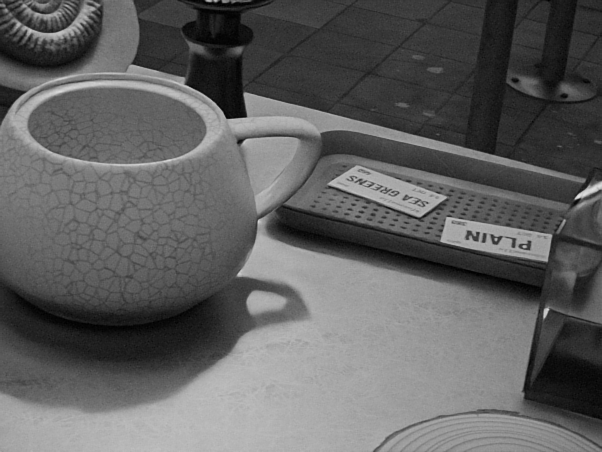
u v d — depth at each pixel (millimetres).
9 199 673
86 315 680
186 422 640
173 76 960
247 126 721
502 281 769
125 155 777
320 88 3481
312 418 651
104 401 647
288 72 3547
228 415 647
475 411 647
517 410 669
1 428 623
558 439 634
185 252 673
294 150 881
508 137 3340
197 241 676
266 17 3851
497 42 2968
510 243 796
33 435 621
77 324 698
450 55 3738
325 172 855
